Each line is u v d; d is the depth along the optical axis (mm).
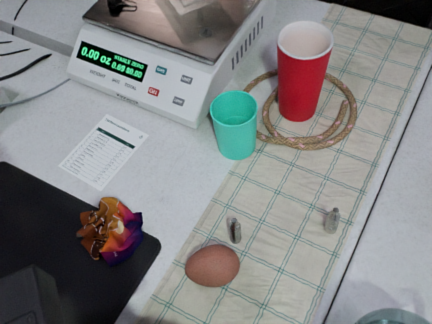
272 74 920
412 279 688
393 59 927
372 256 712
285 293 691
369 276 696
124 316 693
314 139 817
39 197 814
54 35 1050
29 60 1012
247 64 953
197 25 864
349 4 2346
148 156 848
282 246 732
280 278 704
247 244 738
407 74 903
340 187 780
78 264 740
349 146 823
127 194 807
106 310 696
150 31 866
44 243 765
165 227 767
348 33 977
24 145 885
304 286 695
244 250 733
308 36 788
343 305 676
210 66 835
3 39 1057
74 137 885
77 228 775
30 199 814
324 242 730
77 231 772
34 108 934
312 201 770
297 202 771
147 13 894
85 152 863
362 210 755
